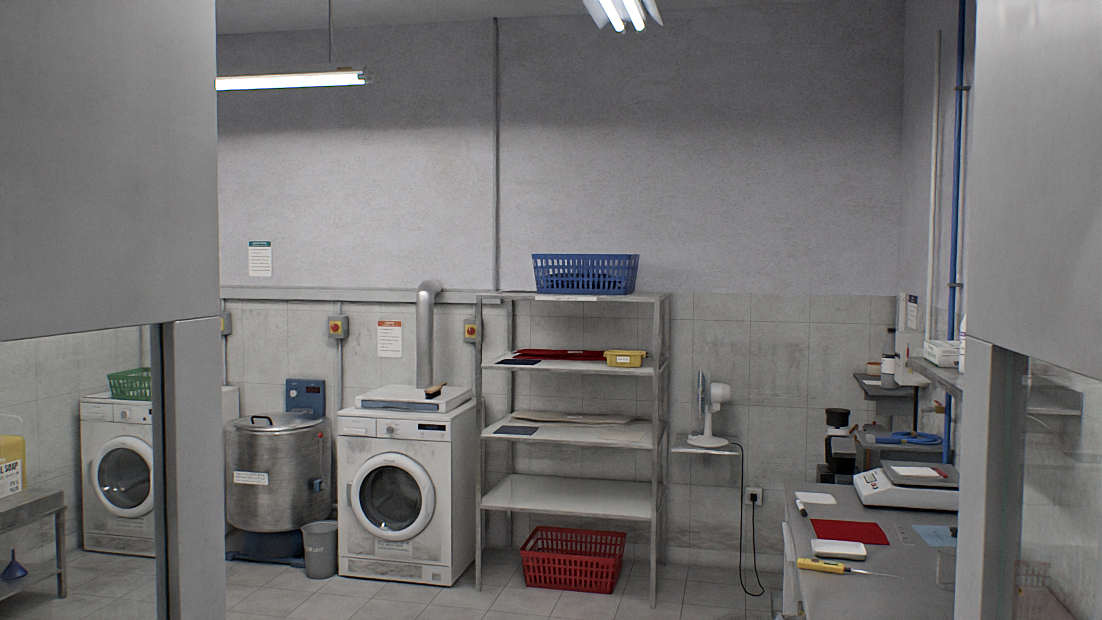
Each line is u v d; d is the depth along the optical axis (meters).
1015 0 0.891
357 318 5.042
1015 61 0.888
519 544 4.904
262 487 4.563
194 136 1.215
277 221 5.123
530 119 4.746
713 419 4.619
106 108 1.049
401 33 4.881
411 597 4.239
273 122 5.090
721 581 4.469
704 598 4.249
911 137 4.073
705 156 4.549
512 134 4.774
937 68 3.393
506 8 4.547
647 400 4.692
